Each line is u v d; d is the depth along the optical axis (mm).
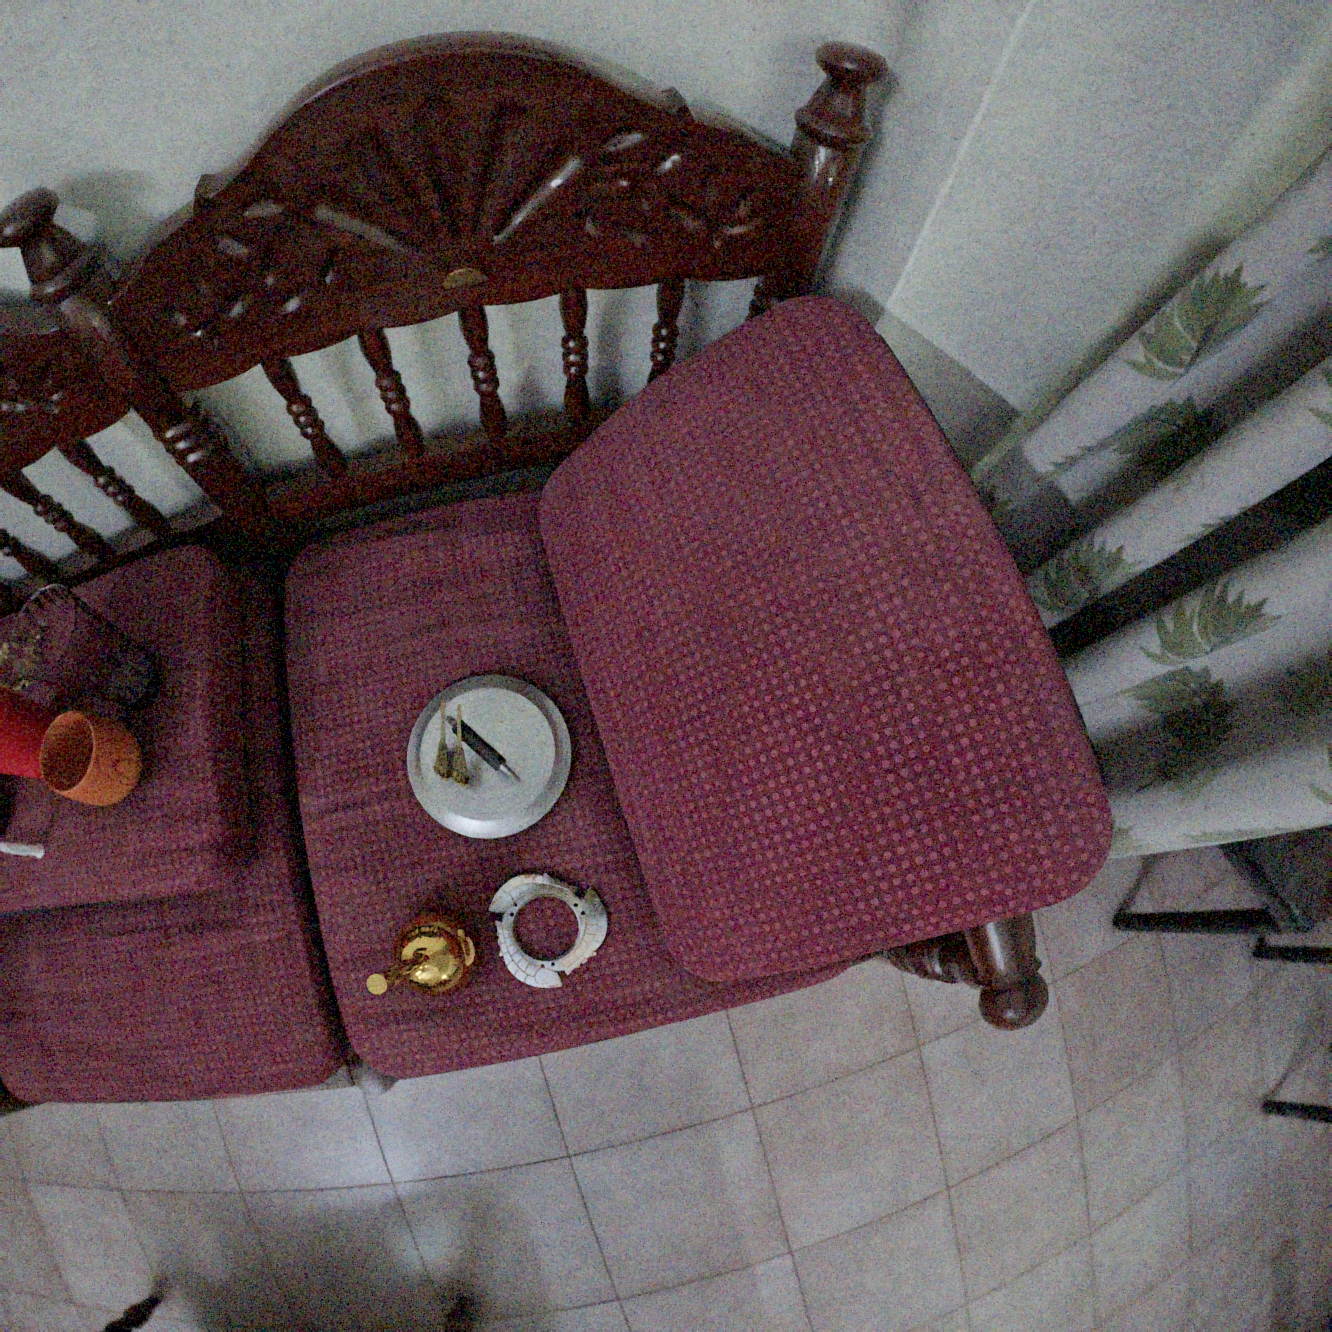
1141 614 530
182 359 349
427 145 271
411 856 521
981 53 223
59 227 218
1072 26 181
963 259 383
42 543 511
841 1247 826
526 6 227
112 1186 738
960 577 335
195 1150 787
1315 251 193
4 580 529
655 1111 881
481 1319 755
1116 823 512
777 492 395
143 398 354
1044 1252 820
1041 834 309
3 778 431
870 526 362
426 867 520
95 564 519
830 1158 872
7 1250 637
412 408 562
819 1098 899
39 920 467
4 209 182
